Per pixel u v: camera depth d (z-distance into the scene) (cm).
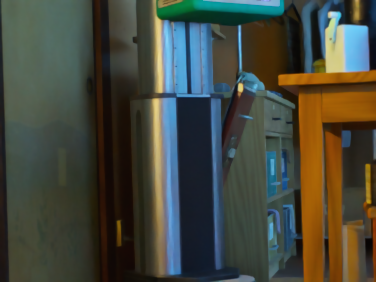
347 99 181.7
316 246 183.2
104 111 331.0
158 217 299.0
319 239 183.0
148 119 300.3
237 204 375.7
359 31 187.9
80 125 311.6
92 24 327.8
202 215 305.8
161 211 298.9
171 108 300.2
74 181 304.0
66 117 298.2
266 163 382.0
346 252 278.3
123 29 362.8
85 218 313.9
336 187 260.1
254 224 374.2
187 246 302.4
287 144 483.2
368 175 197.7
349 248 278.0
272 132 401.1
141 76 307.9
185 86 304.8
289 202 483.1
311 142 183.3
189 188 303.3
